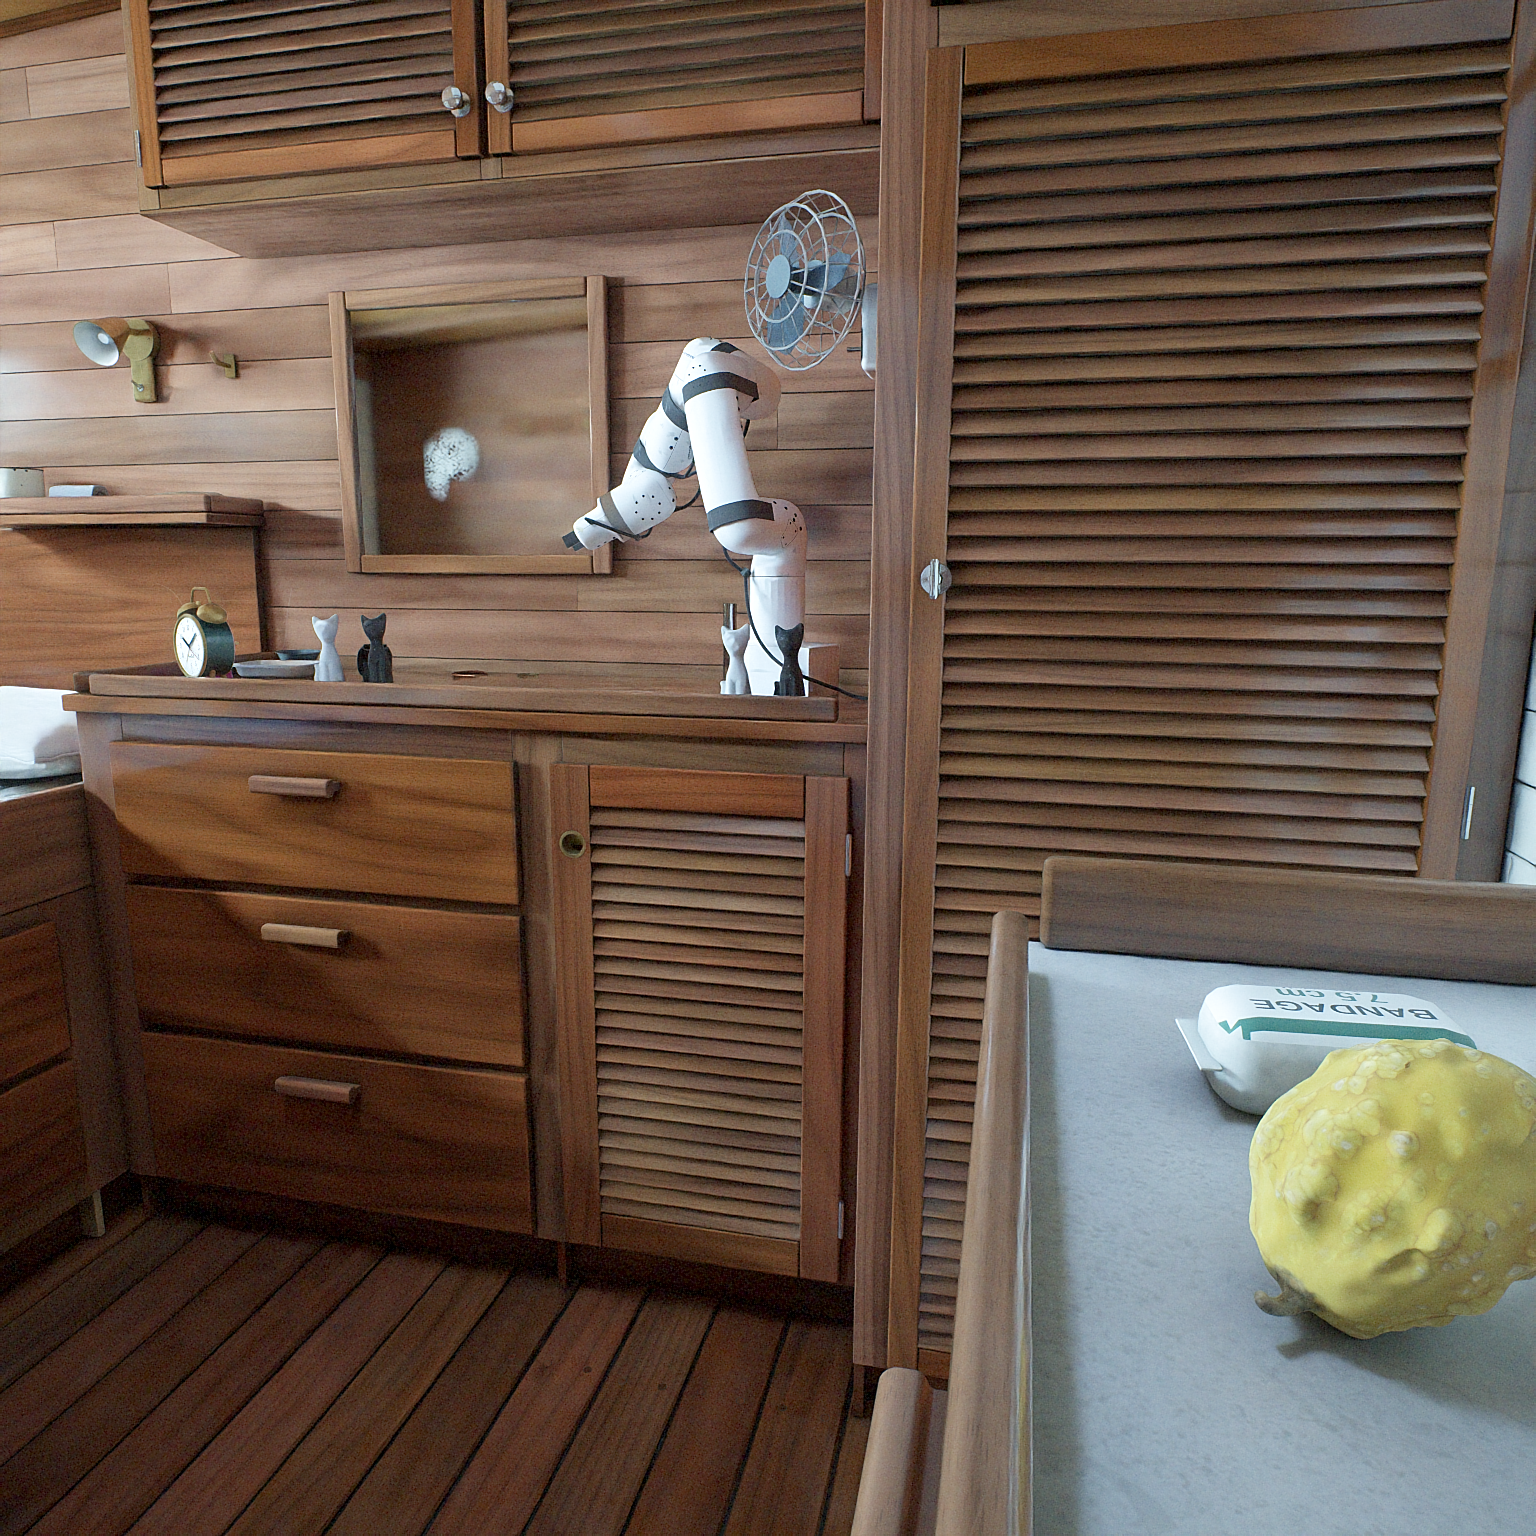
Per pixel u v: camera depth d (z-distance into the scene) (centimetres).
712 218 167.1
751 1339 149.6
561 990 146.2
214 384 196.2
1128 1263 28.7
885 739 117.4
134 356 196.9
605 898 142.4
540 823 144.7
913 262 107.9
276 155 156.7
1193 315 101.5
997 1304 22.5
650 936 142.1
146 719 156.3
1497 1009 45.6
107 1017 168.3
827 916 135.6
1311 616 104.8
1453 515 100.3
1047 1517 20.9
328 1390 139.6
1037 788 113.3
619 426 180.5
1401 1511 21.0
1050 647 110.4
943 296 106.0
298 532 197.7
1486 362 96.5
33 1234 162.6
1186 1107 37.1
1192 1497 21.4
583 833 141.2
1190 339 102.1
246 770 151.5
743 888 137.8
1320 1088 26.3
